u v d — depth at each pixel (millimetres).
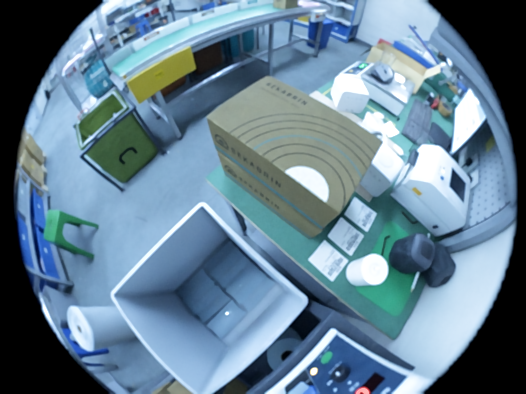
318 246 518
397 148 663
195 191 1459
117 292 448
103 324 699
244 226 1115
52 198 1394
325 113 391
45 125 2078
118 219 1342
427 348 260
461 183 421
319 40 2148
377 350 275
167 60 1028
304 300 457
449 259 372
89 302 1021
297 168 329
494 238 248
